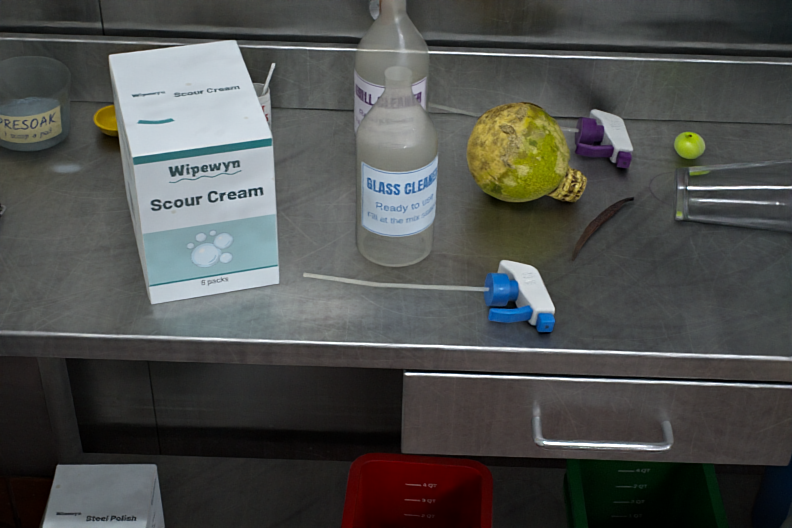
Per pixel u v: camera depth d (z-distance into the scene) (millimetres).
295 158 1634
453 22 1664
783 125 1718
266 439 2147
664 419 1430
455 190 1590
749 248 1515
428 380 1402
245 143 1323
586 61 1668
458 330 1395
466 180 1607
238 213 1373
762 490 1988
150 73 1415
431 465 1904
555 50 1674
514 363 1386
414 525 1975
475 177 1542
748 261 1497
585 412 1426
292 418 2116
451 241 1513
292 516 2036
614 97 1700
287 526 2020
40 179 1588
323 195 1576
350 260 1482
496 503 2065
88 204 1552
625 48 1682
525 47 1684
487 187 1536
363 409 2099
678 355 1376
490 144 1506
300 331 1388
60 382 1984
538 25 1664
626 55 1668
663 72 1675
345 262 1479
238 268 1418
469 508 1939
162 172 1316
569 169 1554
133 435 2149
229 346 1381
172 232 1365
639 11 1649
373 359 1388
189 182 1333
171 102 1371
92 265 1465
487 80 1688
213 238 1384
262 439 2148
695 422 1432
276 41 1676
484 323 1405
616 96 1699
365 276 1461
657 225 1545
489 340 1384
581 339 1389
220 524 2020
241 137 1324
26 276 1448
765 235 1535
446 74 1684
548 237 1523
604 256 1498
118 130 1491
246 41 1674
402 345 1377
